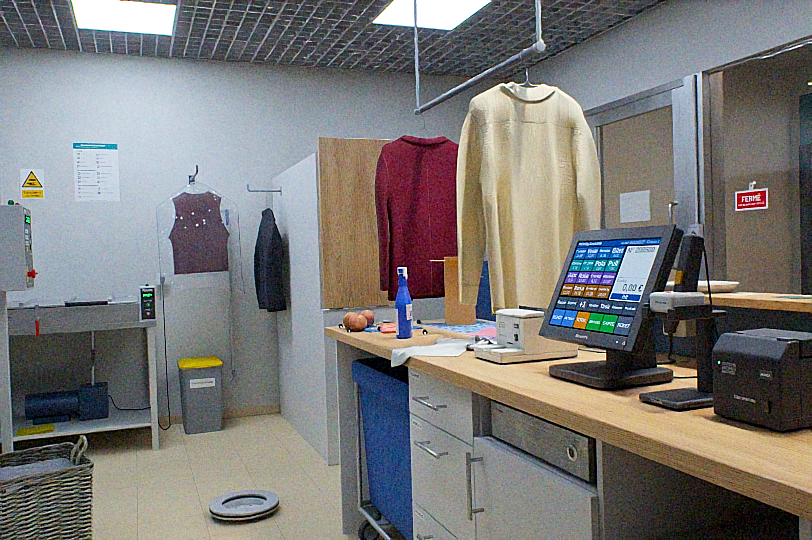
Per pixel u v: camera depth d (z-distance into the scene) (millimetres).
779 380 1130
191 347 5329
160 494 3705
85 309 4392
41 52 4946
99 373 5101
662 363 1827
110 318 4444
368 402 2905
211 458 4347
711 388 1381
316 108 5657
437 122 6038
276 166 5546
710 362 1379
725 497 1441
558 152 2387
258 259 5315
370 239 4169
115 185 5125
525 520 1569
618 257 1622
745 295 1659
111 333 5127
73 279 5033
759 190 3834
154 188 5223
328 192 4074
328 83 5691
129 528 3245
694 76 4177
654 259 1505
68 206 5017
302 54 5364
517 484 1596
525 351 1926
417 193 3119
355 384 2980
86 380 5070
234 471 4066
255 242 5493
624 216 4869
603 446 1332
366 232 4160
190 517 3360
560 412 1377
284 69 5561
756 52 3776
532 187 2332
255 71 5480
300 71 5607
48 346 4980
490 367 1868
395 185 3082
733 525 1435
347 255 4119
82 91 5042
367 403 2919
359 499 2990
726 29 3958
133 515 3410
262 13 4371
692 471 1052
